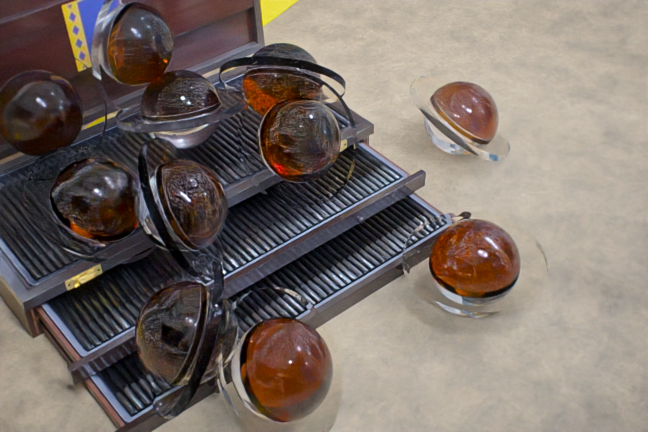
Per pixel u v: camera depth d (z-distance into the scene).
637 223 1.043
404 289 0.967
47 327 0.893
